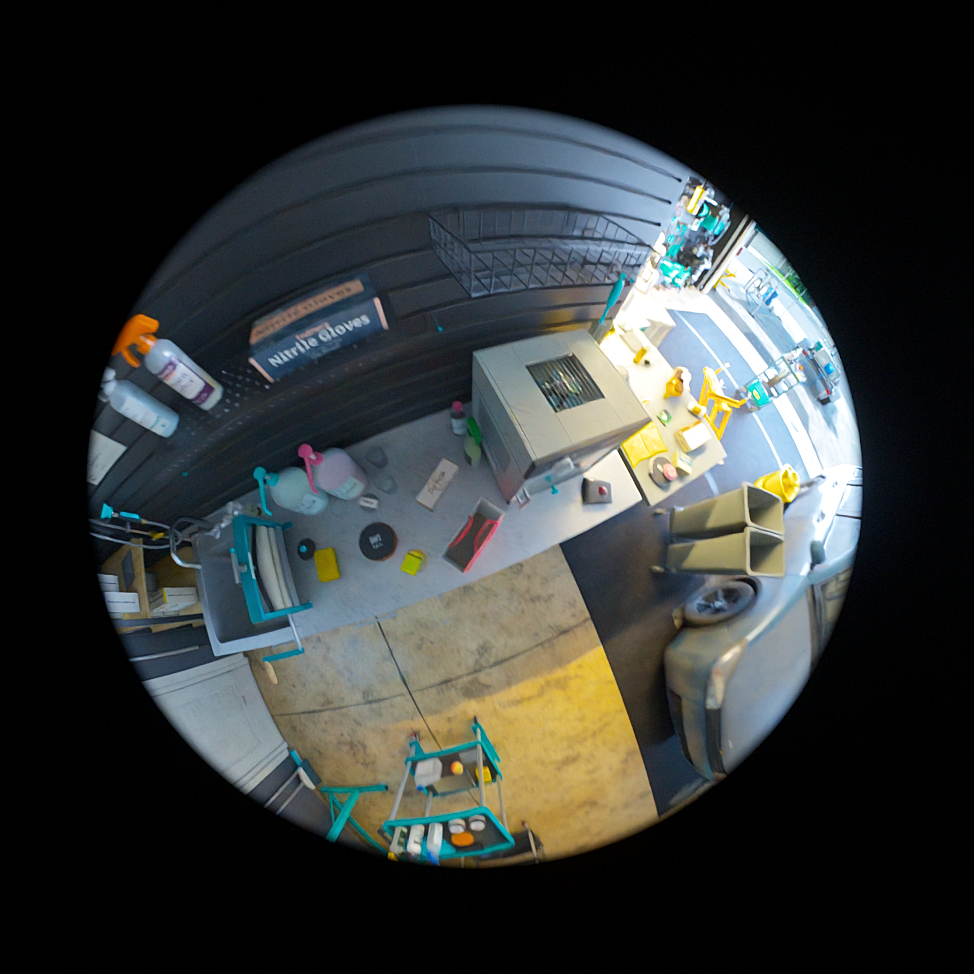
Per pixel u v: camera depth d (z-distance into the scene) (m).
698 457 1.058
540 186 0.283
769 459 2.083
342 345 0.363
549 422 0.558
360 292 0.321
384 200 0.251
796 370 1.510
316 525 0.909
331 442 0.832
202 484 0.638
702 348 2.550
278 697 1.350
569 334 0.650
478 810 0.586
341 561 0.873
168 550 0.840
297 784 0.958
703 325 2.747
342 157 0.154
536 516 0.940
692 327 2.685
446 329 0.597
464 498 0.954
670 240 2.356
